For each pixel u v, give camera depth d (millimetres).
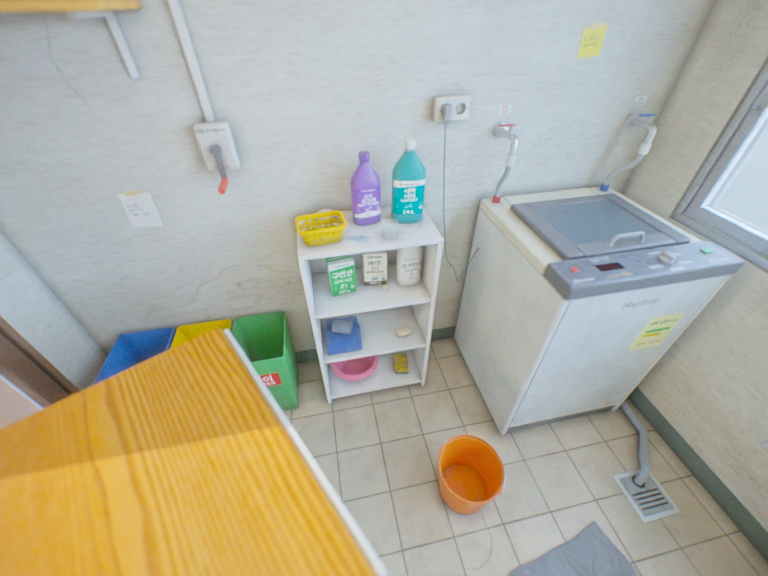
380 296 1359
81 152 1029
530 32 1066
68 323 1358
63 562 590
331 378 1723
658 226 1168
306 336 1744
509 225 1229
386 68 1050
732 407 1232
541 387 1299
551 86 1185
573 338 1119
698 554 1211
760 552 1208
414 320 1643
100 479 692
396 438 1542
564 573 1171
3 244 1130
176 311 1478
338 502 676
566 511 1316
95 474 700
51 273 1254
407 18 980
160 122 1021
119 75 932
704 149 1207
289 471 702
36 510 651
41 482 689
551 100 1217
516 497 1355
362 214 1203
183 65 946
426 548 1231
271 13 913
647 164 1421
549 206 1298
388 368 1766
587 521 1291
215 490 675
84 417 796
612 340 1179
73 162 1042
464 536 1258
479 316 1568
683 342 1375
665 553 1214
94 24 858
